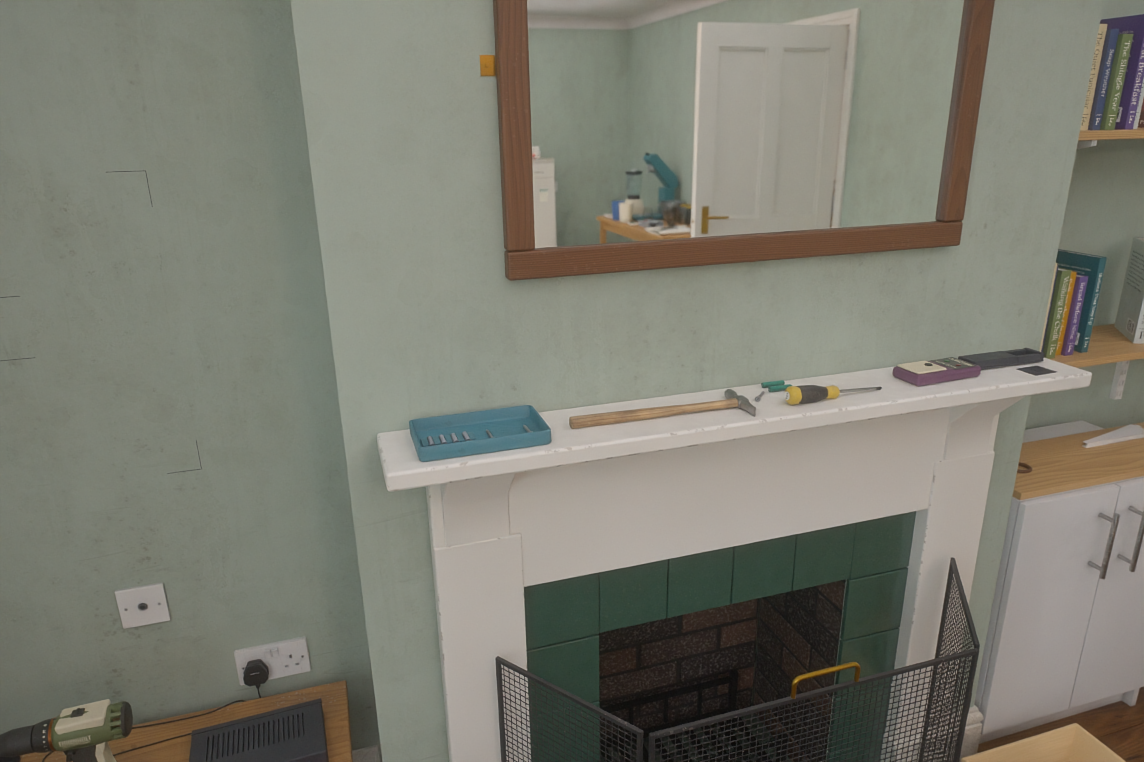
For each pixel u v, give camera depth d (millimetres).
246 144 1372
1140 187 2037
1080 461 1893
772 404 1328
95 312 1379
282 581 1641
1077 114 1471
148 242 1371
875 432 1505
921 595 1677
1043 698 1966
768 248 1324
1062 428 2138
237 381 1489
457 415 1242
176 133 1334
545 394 1310
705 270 1331
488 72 1125
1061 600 1869
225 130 1355
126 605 1546
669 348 1356
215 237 1402
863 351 1486
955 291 1510
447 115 1128
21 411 1391
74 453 1440
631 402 1349
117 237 1354
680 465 1389
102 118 1295
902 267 1455
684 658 2015
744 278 1359
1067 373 1456
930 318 1512
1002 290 1546
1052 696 1975
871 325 1474
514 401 1297
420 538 1321
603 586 1453
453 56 1106
